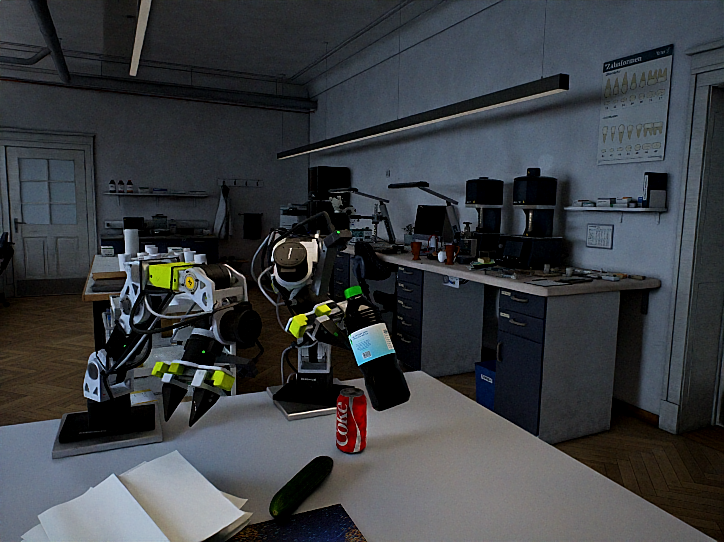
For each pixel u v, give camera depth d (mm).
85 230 7614
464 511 852
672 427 3236
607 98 3588
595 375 3153
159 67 7623
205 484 821
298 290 902
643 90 3345
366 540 774
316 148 6656
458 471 980
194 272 875
